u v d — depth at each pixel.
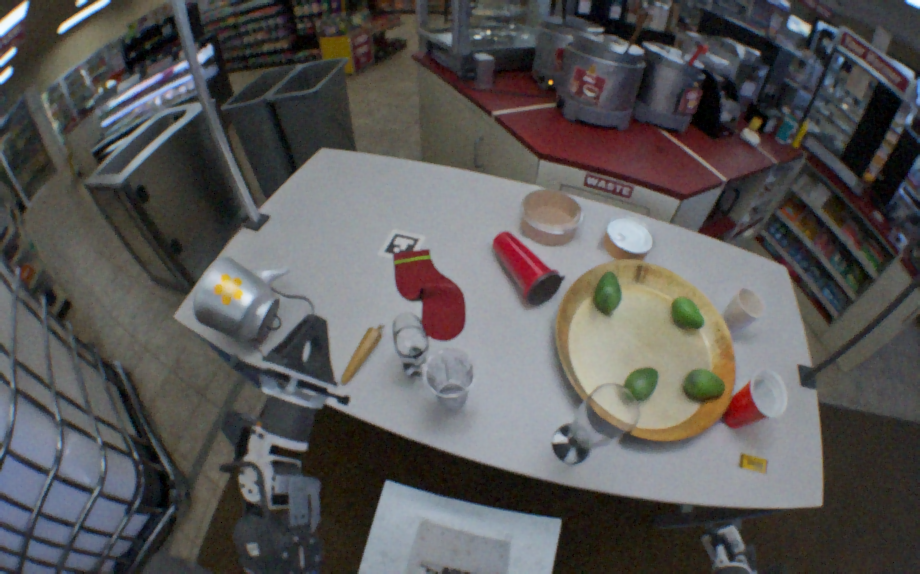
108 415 0.791
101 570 0.434
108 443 0.646
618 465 0.520
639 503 1.130
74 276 1.597
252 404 1.290
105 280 1.608
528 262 0.686
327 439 1.239
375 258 0.768
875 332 1.188
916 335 1.636
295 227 0.822
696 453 0.525
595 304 0.720
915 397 1.245
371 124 2.761
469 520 0.723
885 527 0.734
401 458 1.224
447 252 0.788
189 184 1.412
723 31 1.630
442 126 1.587
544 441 0.546
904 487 0.839
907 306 0.943
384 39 3.878
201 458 1.095
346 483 1.141
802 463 0.484
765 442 0.525
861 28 2.146
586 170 0.977
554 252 0.805
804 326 1.679
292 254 0.766
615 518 1.098
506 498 1.153
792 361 0.640
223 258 0.551
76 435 0.502
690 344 0.667
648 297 0.738
